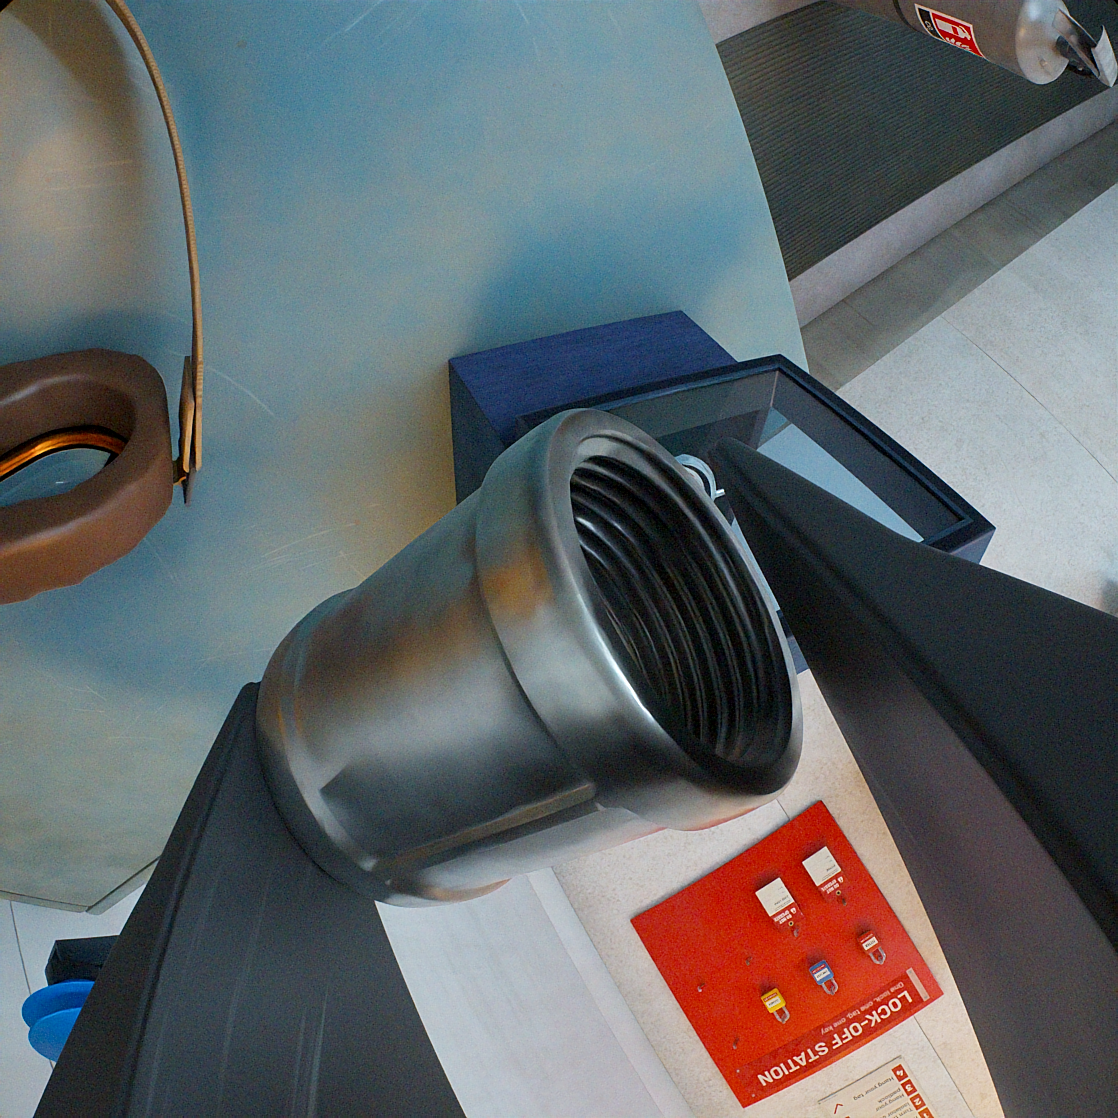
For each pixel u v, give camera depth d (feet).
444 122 0.591
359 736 0.201
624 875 4.994
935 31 2.615
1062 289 5.197
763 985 4.213
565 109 0.633
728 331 1.006
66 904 1.376
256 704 0.247
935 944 3.871
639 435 0.235
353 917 0.236
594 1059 3.613
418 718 0.187
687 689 0.259
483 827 0.191
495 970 3.538
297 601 1.011
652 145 0.709
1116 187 5.239
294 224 0.604
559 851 0.200
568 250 0.781
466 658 0.177
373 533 0.986
